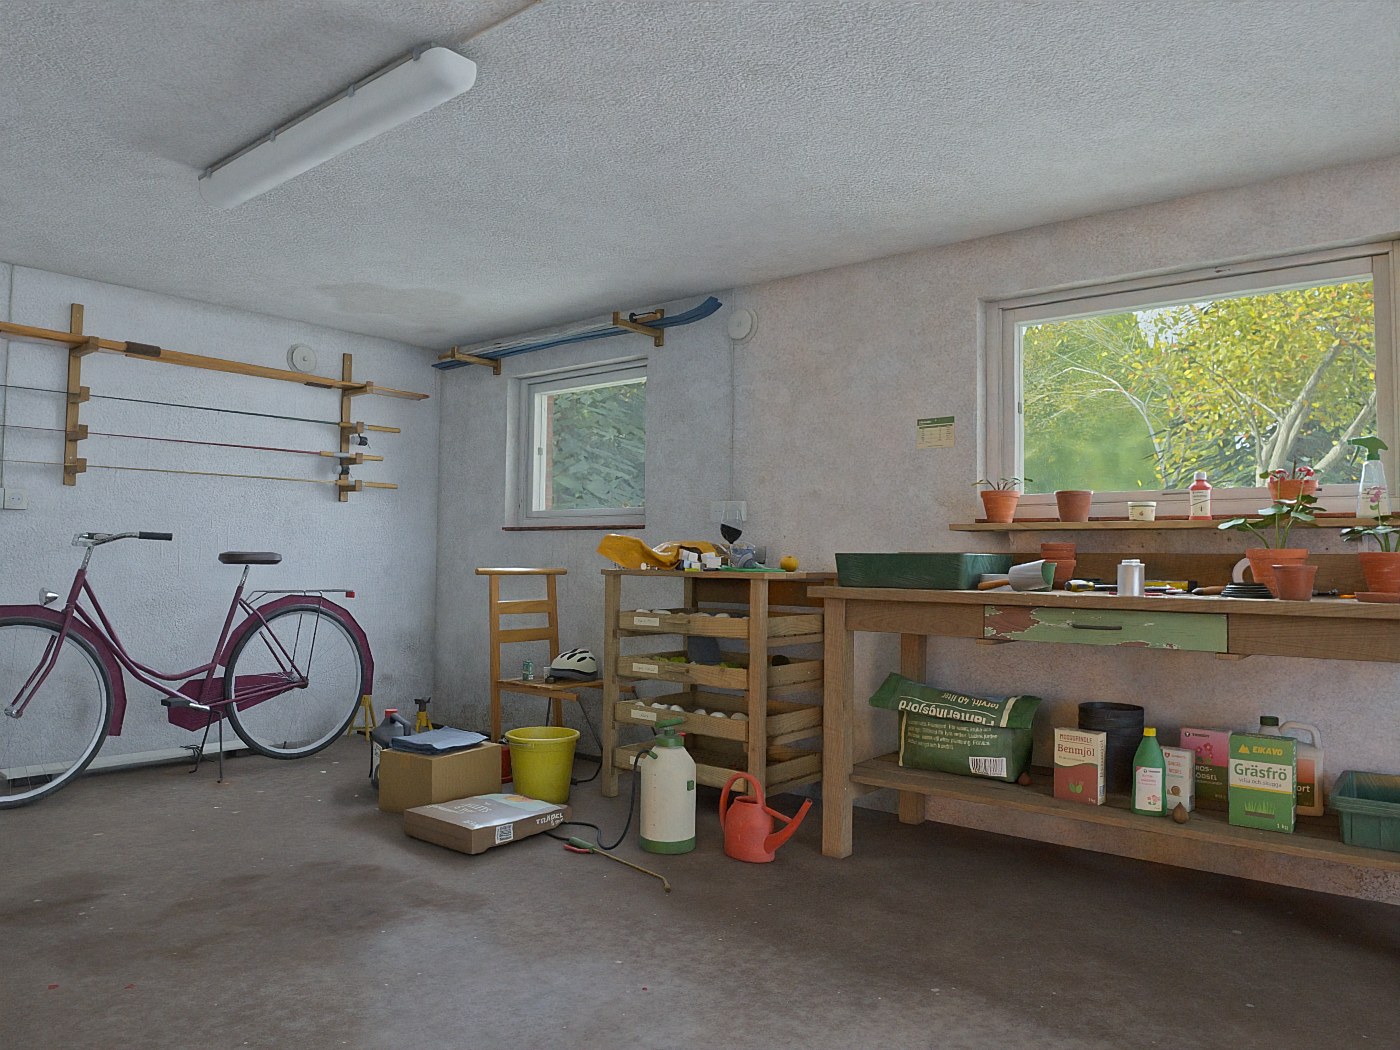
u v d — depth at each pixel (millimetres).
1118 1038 1867
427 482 5432
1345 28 2025
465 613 5280
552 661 4618
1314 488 2681
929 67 2263
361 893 2649
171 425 4355
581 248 3658
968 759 3013
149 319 4283
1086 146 2675
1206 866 2908
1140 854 3033
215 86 2380
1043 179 2918
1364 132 2520
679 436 4340
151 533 3553
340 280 4106
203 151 2774
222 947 2250
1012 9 2009
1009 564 3147
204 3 2010
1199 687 2945
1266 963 2216
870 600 3010
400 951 2261
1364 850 2239
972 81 2325
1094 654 3153
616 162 2851
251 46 2189
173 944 2257
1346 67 2188
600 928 2433
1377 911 2542
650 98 2446
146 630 4258
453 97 2251
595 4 2022
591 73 2319
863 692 3697
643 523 4575
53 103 2457
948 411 3516
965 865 2973
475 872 2852
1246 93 2336
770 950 2307
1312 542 2764
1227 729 2781
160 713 4298
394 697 5245
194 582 4427
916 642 3461
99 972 2086
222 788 3797
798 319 3952
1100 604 2527
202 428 4464
